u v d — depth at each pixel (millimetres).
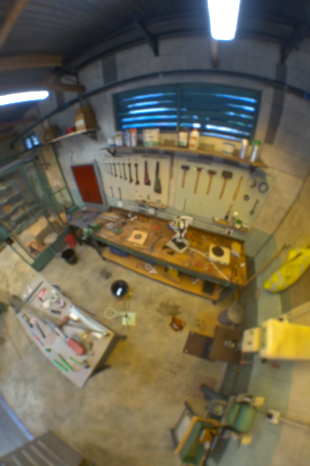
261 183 993
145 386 1026
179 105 959
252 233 1432
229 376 856
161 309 1837
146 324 1677
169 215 1889
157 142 1182
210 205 1488
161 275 2088
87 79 955
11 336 1276
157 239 1747
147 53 619
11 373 811
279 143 705
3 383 624
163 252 1580
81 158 1902
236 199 1274
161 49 559
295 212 884
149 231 1871
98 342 881
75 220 2346
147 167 1538
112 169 1784
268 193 1032
